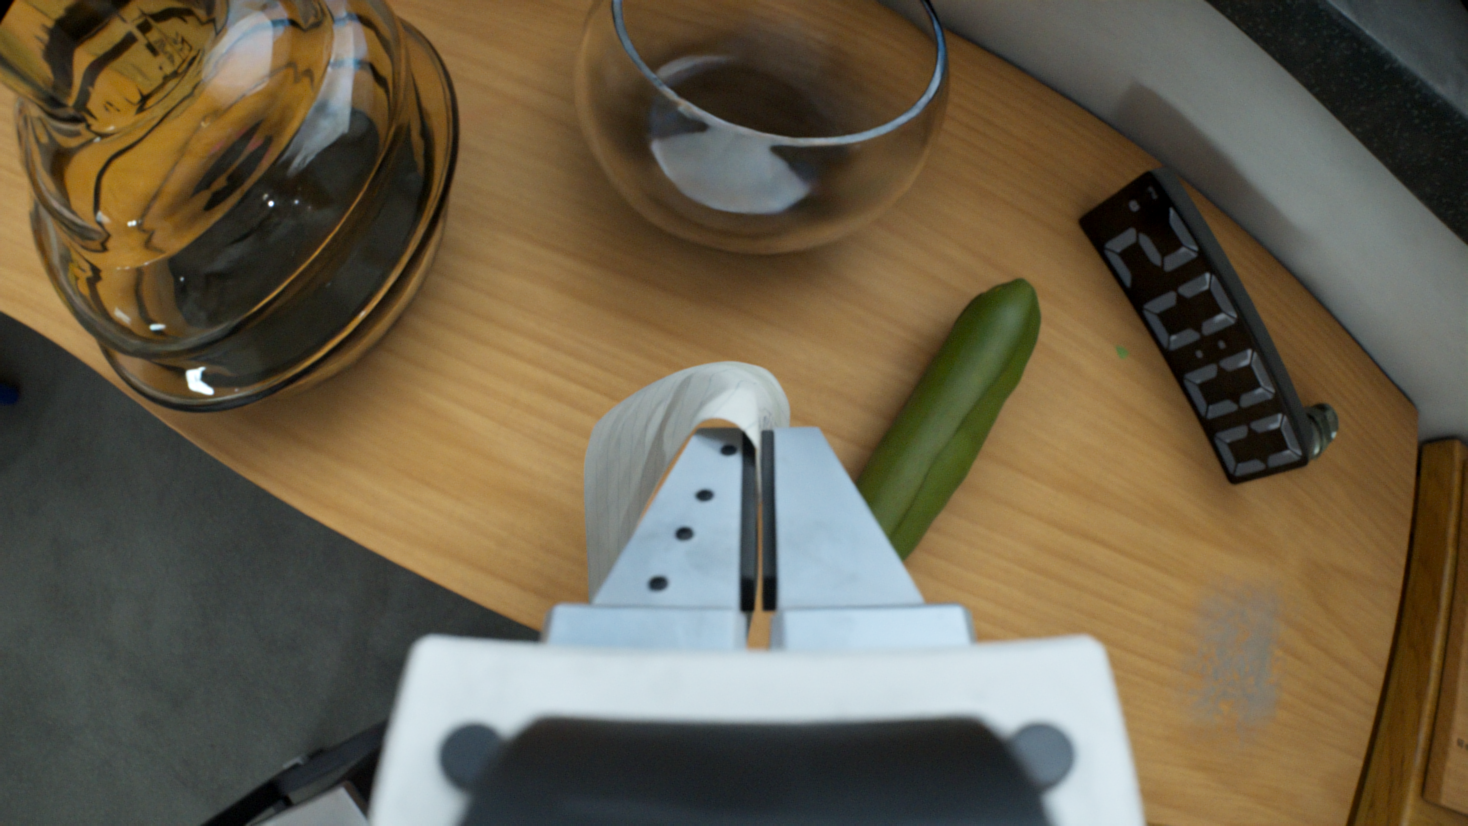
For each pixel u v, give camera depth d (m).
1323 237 0.324
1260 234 0.363
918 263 0.315
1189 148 0.337
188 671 0.881
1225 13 0.212
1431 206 0.226
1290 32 0.199
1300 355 0.359
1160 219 0.291
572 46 0.305
